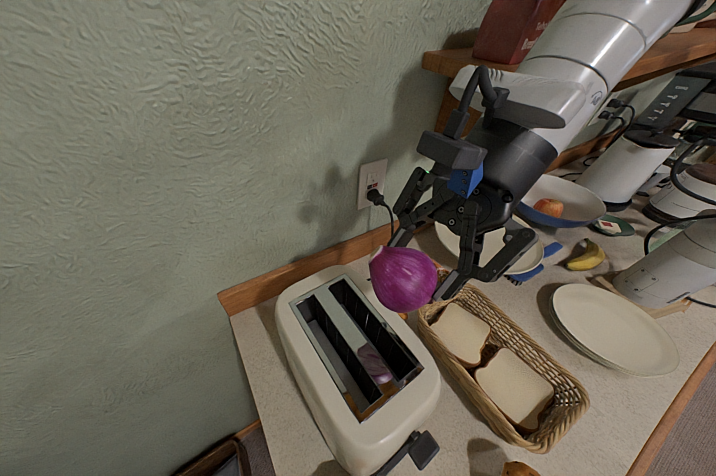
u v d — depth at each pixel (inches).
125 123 11.58
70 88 10.26
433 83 19.30
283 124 15.26
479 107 8.44
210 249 17.93
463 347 19.91
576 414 15.84
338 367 15.32
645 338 21.85
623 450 17.25
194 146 13.48
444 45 17.84
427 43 17.04
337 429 11.13
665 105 37.51
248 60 12.47
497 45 14.61
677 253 21.34
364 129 18.57
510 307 24.18
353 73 15.59
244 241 19.06
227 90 12.75
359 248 26.44
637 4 7.03
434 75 18.91
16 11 8.87
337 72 15.05
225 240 18.13
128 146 12.11
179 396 27.17
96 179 12.29
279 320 14.50
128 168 12.62
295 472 15.49
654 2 6.99
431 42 17.16
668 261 21.83
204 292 20.02
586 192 32.84
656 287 22.84
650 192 39.31
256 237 19.44
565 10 7.92
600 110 39.15
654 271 22.65
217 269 19.33
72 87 10.27
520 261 24.30
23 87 9.78
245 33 11.82
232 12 11.20
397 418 11.34
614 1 7.15
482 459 16.33
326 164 18.74
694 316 24.57
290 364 16.18
